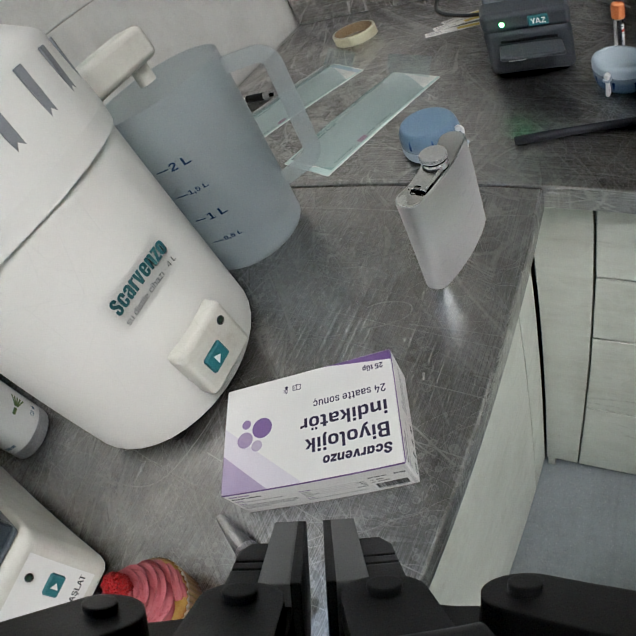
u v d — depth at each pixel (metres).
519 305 0.386
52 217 0.264
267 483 0.314
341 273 0.461
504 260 0.394
